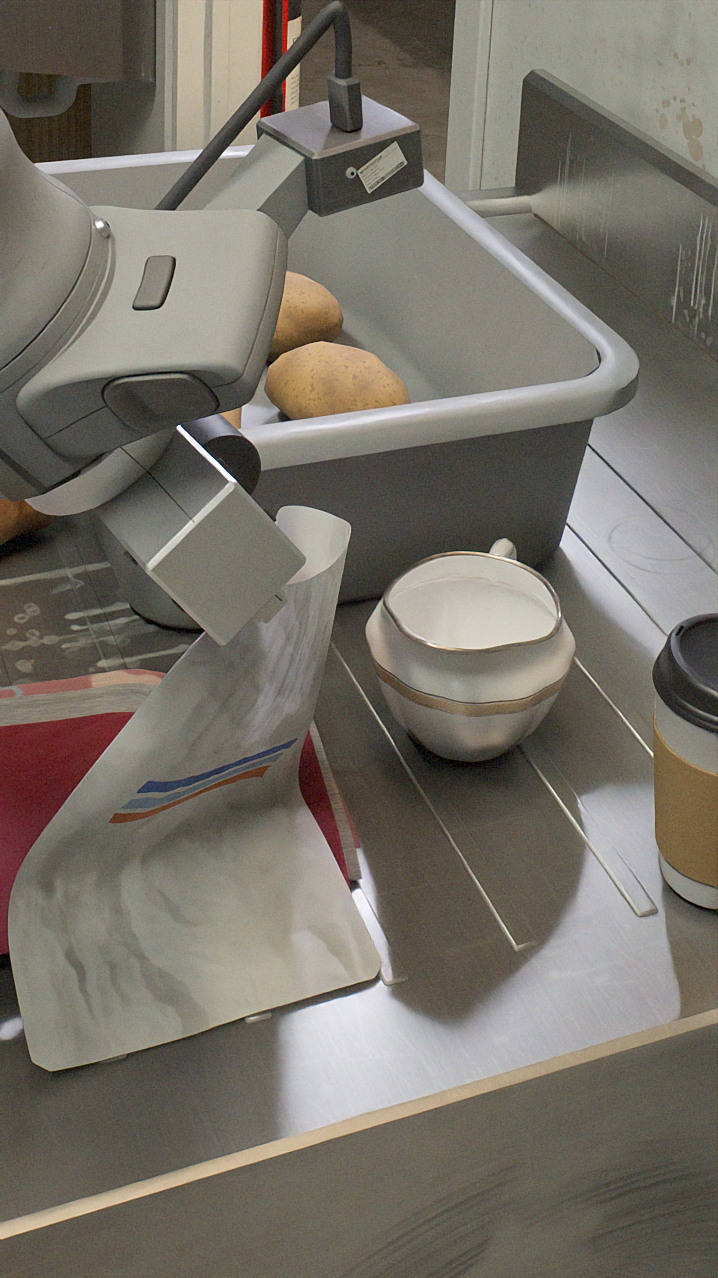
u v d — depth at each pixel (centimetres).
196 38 252.6
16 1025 64.1
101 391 50.6
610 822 75.6
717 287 118.4
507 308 102.5
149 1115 60.7
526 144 143.9
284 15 282.0
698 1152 67.6
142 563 52.2
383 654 77.0
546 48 143.9
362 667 84.9
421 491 88.2
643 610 90.8
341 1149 60.6
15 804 72.0
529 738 80.4
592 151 133.4
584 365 94.1
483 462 88.9
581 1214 66.2
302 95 461.5
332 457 83.0
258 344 50.7
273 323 51.7
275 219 57.2
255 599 54.4
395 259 117.4
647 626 89.4
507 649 74.5
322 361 104.5
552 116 139.2
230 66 255.9
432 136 434.5
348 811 75.6
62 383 50.2
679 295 123.1
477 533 90.8
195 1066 62.7
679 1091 66.1
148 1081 62.0
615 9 132.8
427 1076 62.7
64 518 96.5
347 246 121.8
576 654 86.7
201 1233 59.3
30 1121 60.3
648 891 71.8
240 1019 64.8
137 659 85.0
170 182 117.4
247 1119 60.7
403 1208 62.6
